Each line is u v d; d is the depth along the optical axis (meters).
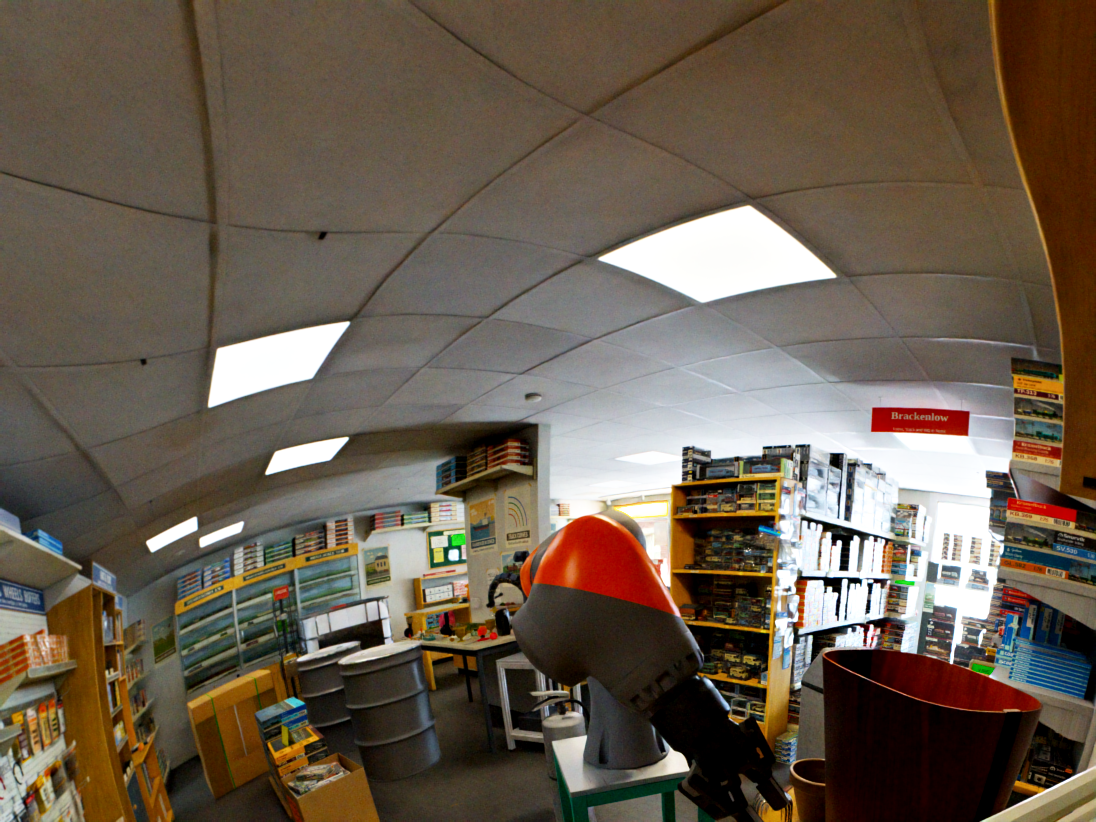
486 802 2.713
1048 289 0.717
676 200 0.529
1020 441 1.077
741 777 3.110
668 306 1.263
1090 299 0.097
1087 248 0.056
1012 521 1.202
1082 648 1.639
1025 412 1.019
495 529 3.426
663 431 3.362
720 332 1.544
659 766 1.281
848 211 0.572
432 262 0.516
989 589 5.372
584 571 0.402
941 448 3.272
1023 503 1.158
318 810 1.898
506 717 3.242
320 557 4.061
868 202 0.506
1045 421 1.003
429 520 5.296
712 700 0.486
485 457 2.872
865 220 0.609
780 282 1.075
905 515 4.163
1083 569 1.150
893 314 1.235
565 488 6.114
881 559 4.076
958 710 0.471
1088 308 0.107
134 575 1.362
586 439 3.435
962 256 0.697
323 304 0.403
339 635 3.781
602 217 0.566
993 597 3.741
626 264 0.891
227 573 3.013
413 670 2.808
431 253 0.460
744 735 0.557
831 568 3.235
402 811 2.580
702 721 0.480
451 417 2.188
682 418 3.004
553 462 4.224
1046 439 1.032
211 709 2.391
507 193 0.305
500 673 3.081
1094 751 1.297
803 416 2.889
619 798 1.210
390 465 2.887
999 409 2.078
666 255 0.861
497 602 3.769
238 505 1.922
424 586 5.828
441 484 3.128
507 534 3.376
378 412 1.663
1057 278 0.092
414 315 0.815
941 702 0.717
